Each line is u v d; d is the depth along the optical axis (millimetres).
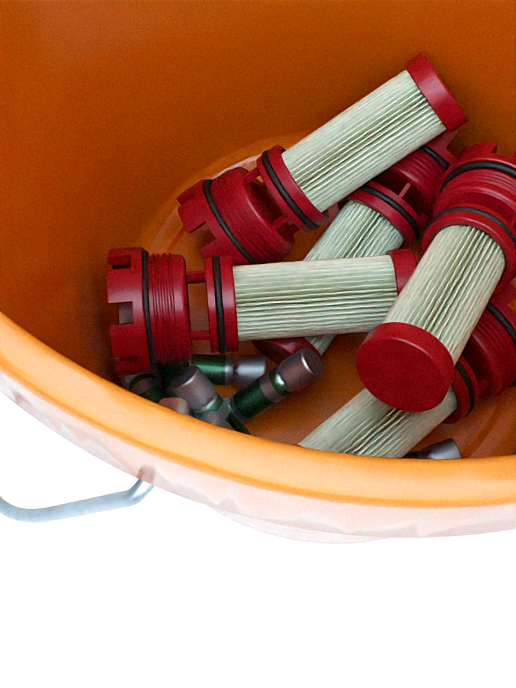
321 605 459
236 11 436
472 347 441
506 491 194
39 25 359
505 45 433
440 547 466
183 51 440
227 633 455
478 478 195
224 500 216
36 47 362
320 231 506
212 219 455
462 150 475
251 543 467
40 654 452
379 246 472
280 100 496
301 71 480
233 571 463
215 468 196
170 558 465
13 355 202
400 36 456
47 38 367
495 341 439
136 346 423
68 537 467
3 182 349
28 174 375
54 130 393
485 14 426
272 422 478
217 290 426
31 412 227
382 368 389
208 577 462
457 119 443
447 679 449
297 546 466
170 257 434
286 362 448
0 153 347
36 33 359
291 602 459
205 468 197
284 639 454
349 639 454
